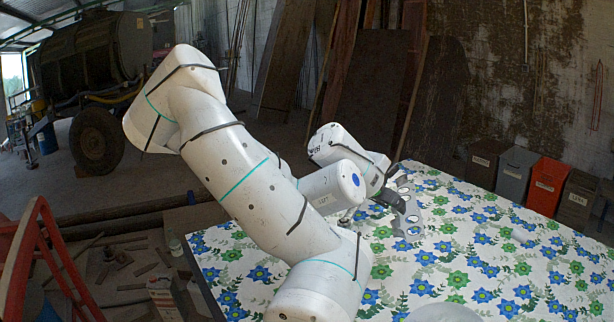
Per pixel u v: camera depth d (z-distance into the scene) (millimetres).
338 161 677
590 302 617
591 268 753
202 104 450
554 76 2258
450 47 3155
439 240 1116
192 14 11836
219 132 441
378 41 3644
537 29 2269
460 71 3037
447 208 1317
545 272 828
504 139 2945
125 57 3510
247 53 7879
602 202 1974
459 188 1471
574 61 2014
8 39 4740
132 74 3776
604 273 698
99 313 1261
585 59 1899
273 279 992
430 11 3309
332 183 648
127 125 478
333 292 396
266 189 445
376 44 3654
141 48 4069
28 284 903
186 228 2391
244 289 946
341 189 637
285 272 1023
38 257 997
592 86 1906
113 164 3567
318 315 358
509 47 2610
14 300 445
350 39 3843
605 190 1709
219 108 460
